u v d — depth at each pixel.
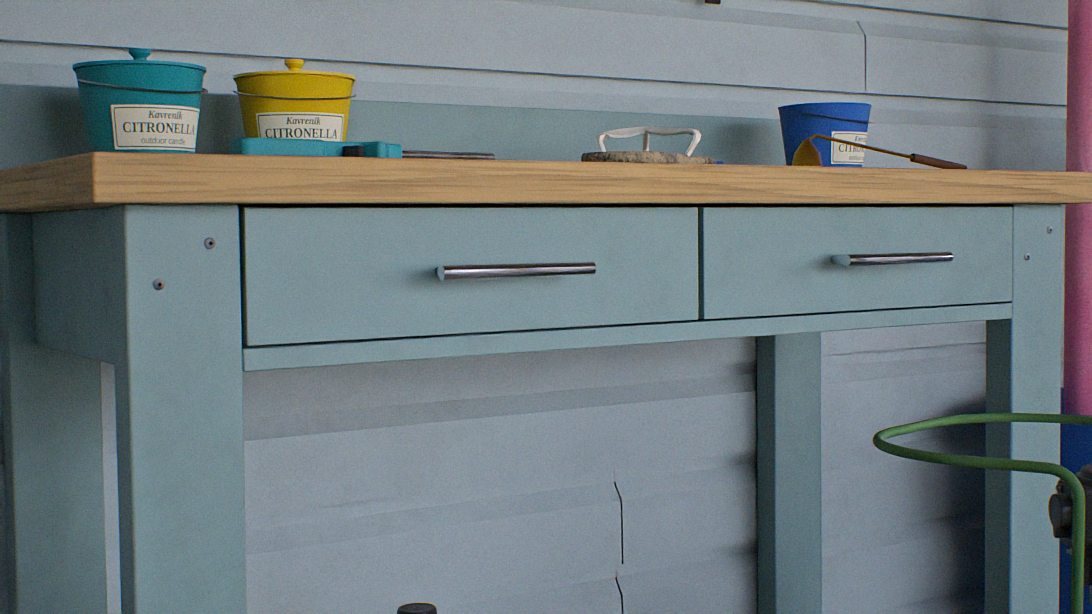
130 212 1.020
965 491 2.189
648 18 1.814
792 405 1.922
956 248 1.512
